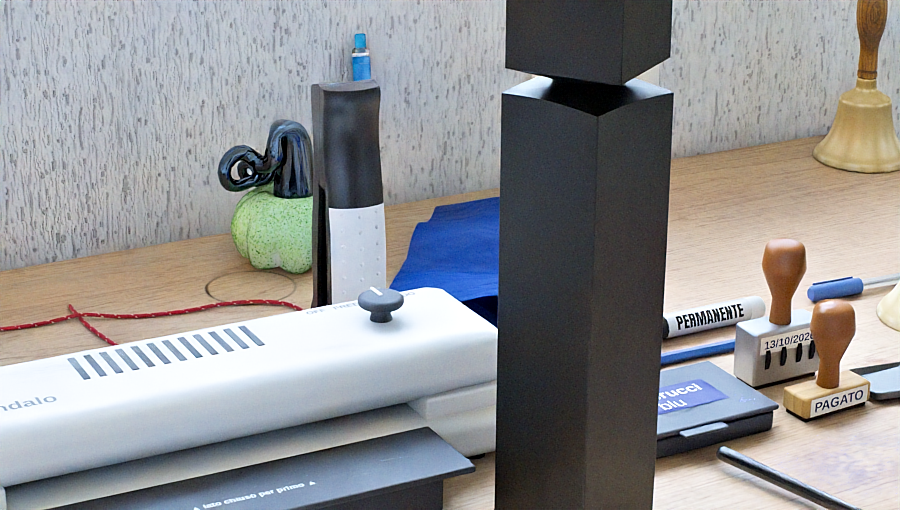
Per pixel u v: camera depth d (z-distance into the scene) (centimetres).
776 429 110.0
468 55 147.1
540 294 93.8
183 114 137.6
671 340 122.3
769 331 114.0
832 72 164.8
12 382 98.4
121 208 137.7
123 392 97.4
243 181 133.3
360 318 106.7
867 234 141.0
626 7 86.8
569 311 92.7
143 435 96.5
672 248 138.0
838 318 109.3
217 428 98.5
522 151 92.1
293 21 139.3
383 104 145.1
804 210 146.0
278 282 131.4
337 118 116.3
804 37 162.1
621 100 89.9
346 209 117.6
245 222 132.7
